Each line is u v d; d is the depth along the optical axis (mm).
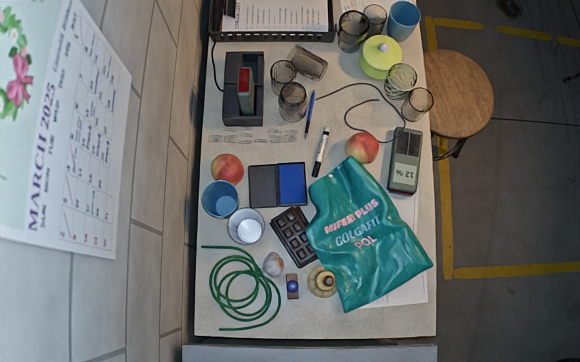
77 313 514
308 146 1214
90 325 550
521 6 2134
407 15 1223
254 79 1242
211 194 1141
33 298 411
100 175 588
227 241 1171
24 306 392
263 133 1224
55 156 459
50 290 449
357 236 1161
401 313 1124
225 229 1177
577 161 1961
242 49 1274
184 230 1124
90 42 531
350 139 1157
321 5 1288
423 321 1118
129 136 710
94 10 538
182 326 1089
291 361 976
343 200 1164
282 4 1292
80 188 525
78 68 503
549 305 1833
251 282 1150
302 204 1169
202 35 1293
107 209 615
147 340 798
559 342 1795
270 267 1102
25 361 381
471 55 2076
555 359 1779
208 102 1245
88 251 548
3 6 328
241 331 1126
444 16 2120
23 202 393
